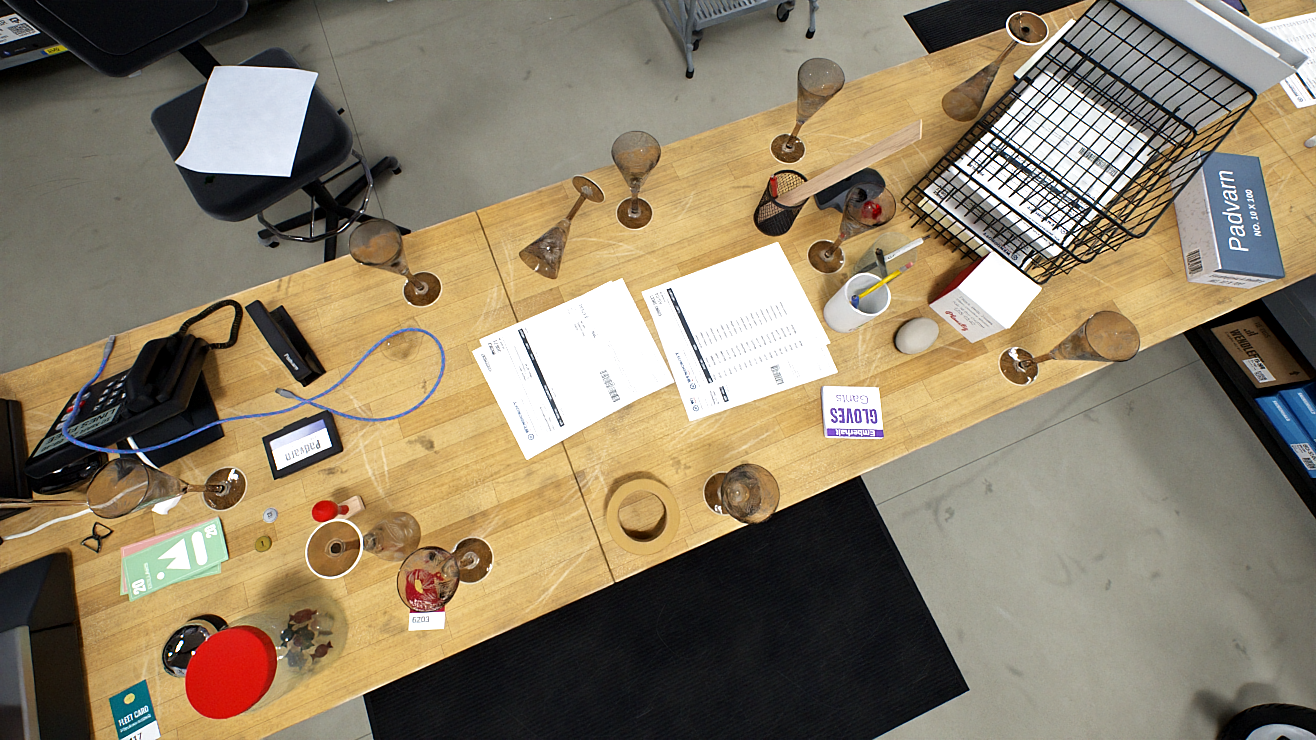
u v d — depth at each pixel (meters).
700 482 0.838
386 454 0.843
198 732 0.739
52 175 2.045
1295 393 1.689
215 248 1.973
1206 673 1.638
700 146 1.003
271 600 0.785
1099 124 0.878
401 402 0.866
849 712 1.590
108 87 2.156
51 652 0.721
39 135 2.092
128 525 0.810
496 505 0.825
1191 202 0.951
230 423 0.853
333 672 0.761
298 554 0.802
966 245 0.904
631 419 0.863
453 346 0.892
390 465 0.839
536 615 0.784
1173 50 0.792
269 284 0.917
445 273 0.927
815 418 0.868
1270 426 1.772
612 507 0.780
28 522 0.809
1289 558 1.732
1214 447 1.826
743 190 0.979
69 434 0.733
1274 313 1.631
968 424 0.869
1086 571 1.713
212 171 1.401
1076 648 1.652
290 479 0.831
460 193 2.048
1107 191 0.797
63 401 0.859
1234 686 1.630
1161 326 0.919
